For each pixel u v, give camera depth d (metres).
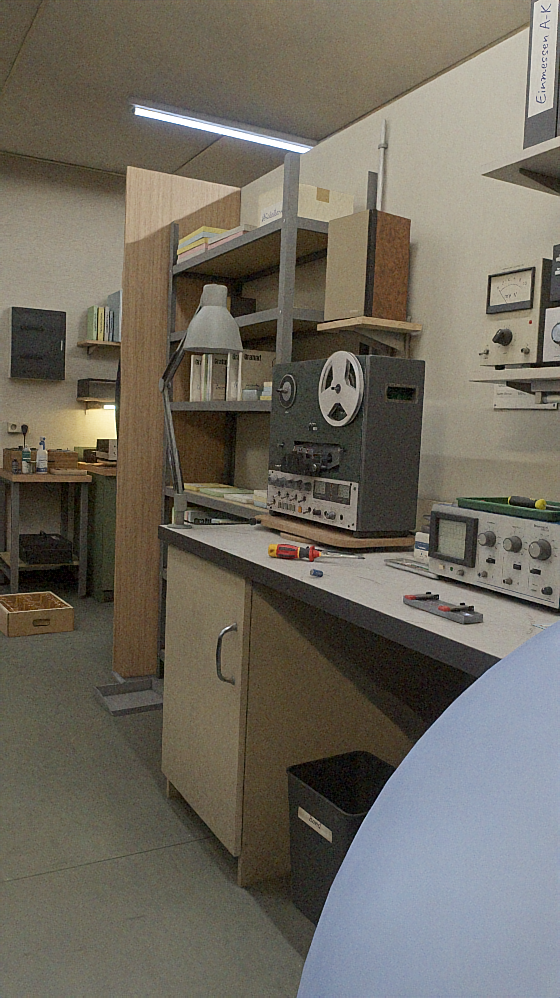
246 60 3.378
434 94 2.179
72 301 5.011
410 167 2.279
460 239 2.091
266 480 3.098
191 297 3.244
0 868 1.838
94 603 4.574
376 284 2.157
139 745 2.596
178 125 4.170
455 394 2.114
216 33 3.147
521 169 1.513
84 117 4.102
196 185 3.203
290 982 1.500
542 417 1.843
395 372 1.812
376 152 2.429
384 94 3.662
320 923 0.284
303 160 2.830
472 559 1.419
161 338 3.200
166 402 2.213
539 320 1.460
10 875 1.811
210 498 2.804
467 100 2.060
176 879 1.833
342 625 1.872
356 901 0.251
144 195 3.105
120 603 3.233
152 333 3.180
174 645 2.128
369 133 2.462
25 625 3.820
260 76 3.531
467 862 0.210
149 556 3.273
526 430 1.888
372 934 0.229
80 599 4.658
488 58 1.987
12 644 3.673
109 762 2.454
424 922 0.210
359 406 1.793
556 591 1.257
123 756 2.504
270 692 1.795
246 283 3.252
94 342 4.858
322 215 2.423
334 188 2.646
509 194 1.930
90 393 5.128
